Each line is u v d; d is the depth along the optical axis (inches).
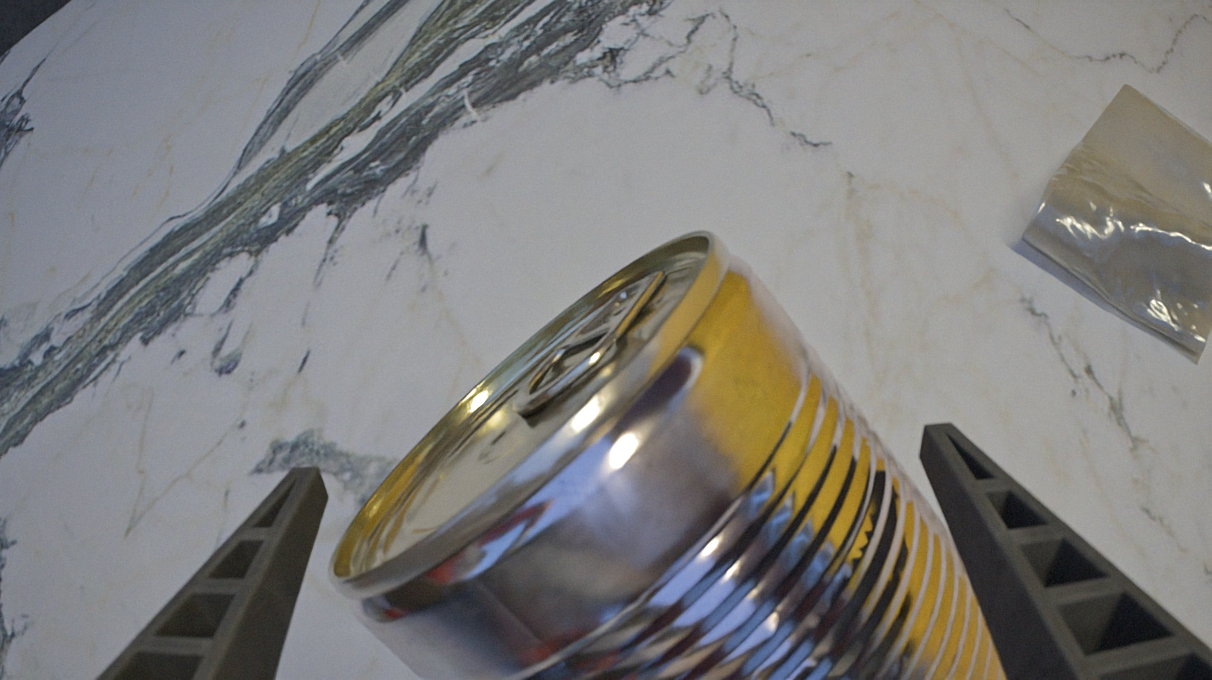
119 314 16.39
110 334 16.18
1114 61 17.95
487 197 16.98
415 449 5.50
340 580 3.67
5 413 15.49
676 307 3.41
